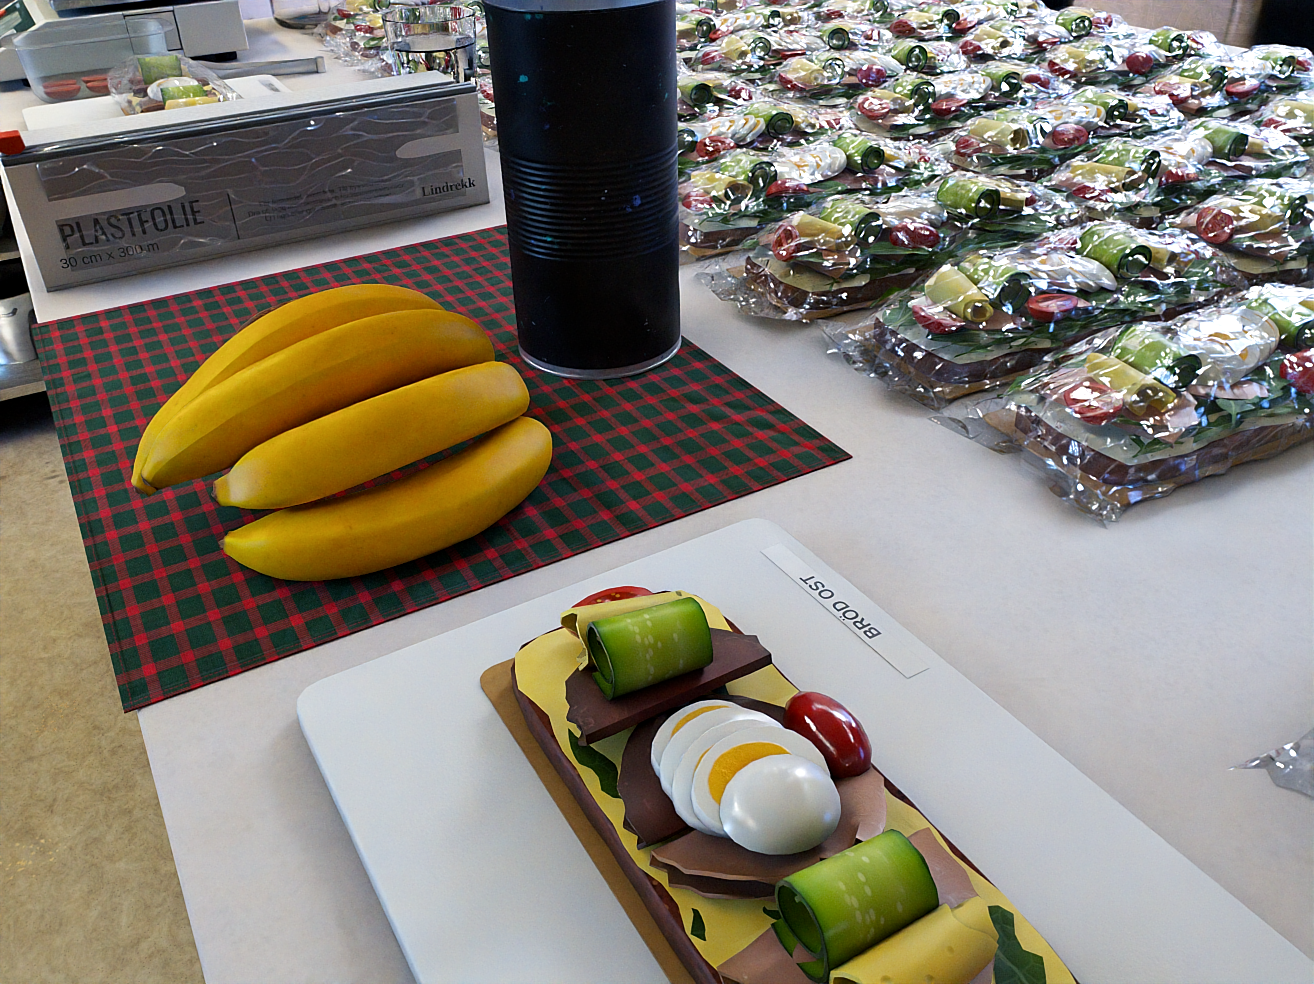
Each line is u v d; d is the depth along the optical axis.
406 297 0.548
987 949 0.280
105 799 1.589
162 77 1.097
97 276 0.790
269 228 0.834
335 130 0.824
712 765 0.325
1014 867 0.345
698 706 0.360
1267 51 1.082
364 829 0.363
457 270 0.790
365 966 0.335
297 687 0.438
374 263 0.806
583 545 0.510
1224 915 0.329
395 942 0.342
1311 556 0.491
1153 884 0.338
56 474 2.332
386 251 0.825
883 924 0.283
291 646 0.457
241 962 0.338
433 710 0.408
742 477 0.554
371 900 0.355
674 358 0.666
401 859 0.353
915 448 0.575
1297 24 2.460
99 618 1.930
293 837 0.376
